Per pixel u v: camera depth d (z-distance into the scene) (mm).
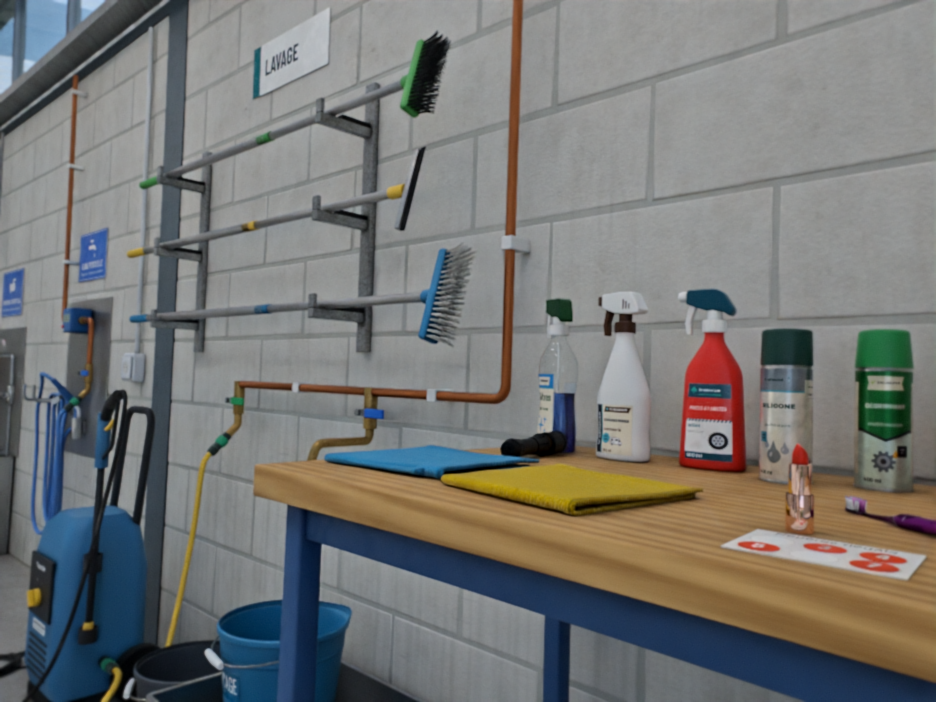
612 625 607
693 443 1068
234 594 2289
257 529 2215
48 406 3396
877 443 908
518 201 1546
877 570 496
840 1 1115
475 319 1616
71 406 3089
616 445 1136
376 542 828
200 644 2074
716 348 1065
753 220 1188
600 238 1393
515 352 1529
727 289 1212
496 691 1516
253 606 1732
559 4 1498
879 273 1055
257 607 1738
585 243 1417
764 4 1196
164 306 2757
